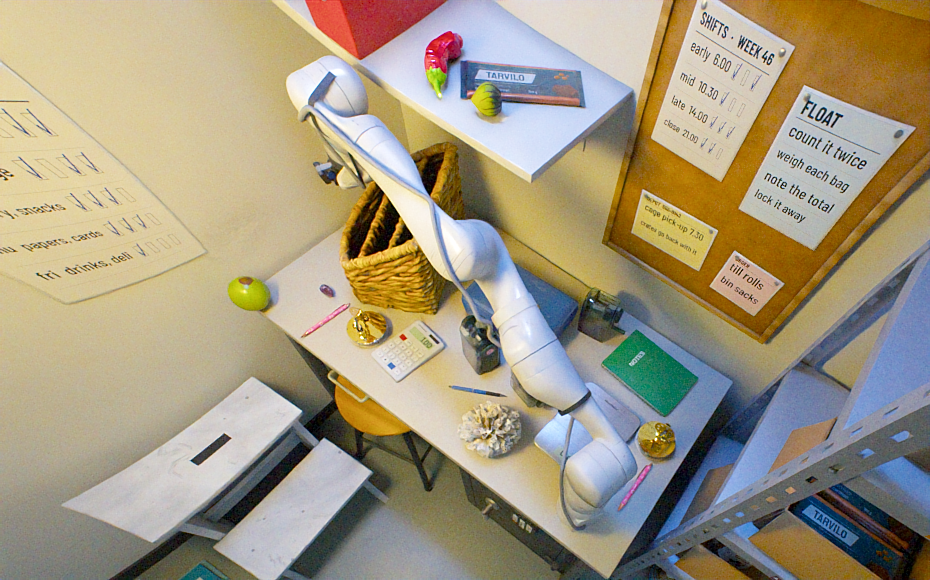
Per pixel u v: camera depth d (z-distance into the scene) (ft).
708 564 3.683
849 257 2.831
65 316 3.326
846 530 2.816
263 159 3.535
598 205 3.695
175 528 3.924
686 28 2.461
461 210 4.264
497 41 2.882
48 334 3.343
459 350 3.975
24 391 3.483
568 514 3.165
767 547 2.803
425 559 5.519
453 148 3.774
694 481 4.409
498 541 5.702
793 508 2.843
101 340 3.505
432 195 3.519
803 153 2.529
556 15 2.848
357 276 3.704
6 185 2.925
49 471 3.910
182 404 4.211
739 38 2.357
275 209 3.809
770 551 2.807
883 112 2.263
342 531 5.535
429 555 5.542
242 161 3.441
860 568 2.526
